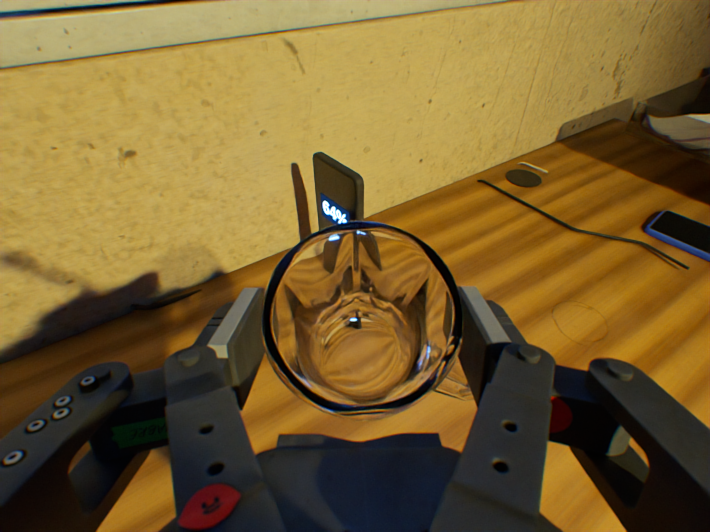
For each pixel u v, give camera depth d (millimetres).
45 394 359
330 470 65
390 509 59
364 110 471
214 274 479
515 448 62
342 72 425
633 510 76
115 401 83
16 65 283
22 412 345
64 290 384
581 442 90
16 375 373
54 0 280
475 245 525
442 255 509
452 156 619
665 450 68
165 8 314
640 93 884
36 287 367
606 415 85
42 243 349
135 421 87
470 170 669
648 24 737
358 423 339
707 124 622
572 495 297
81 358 388
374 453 68
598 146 755
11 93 282
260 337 127
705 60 995
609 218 573
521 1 524
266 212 472
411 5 439
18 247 340
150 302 449
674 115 1089
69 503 71
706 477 62
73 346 399
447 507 50
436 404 353
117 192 362
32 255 350
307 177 478
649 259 505
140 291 433
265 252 506
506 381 84
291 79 397
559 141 772
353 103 456
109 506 82
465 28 489
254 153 419
